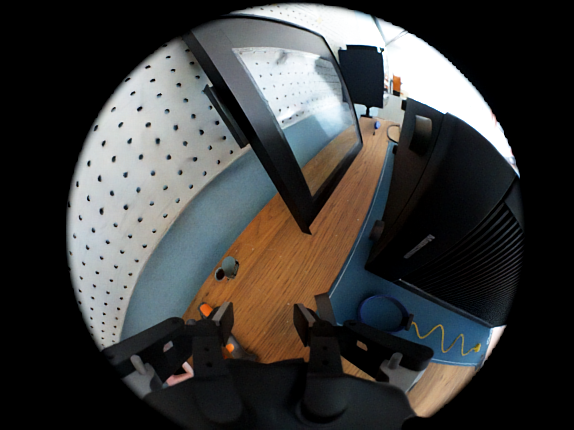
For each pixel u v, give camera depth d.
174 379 0.067
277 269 0.207
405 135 0.160
